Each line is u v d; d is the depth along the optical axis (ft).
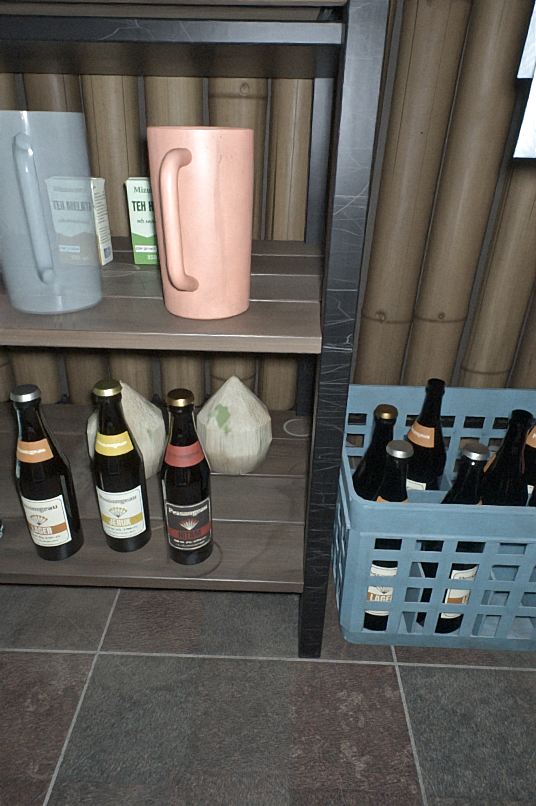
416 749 1.973
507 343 3.194
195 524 2.033
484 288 3.110
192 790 1.843
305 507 2.477
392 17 2.492
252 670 2.239
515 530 1.971
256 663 2.268
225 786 1.855
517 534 1.983
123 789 1.843
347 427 2.893
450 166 2.786
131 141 2.762
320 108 2.429
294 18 1.463
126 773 1.887
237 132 1.443
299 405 3.197
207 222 1.518
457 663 2.285
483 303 3.140
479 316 3.185
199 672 2.228
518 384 3.385
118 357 3.325
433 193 2.850
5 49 1.514
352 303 1.507
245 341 1.582
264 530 2.334
